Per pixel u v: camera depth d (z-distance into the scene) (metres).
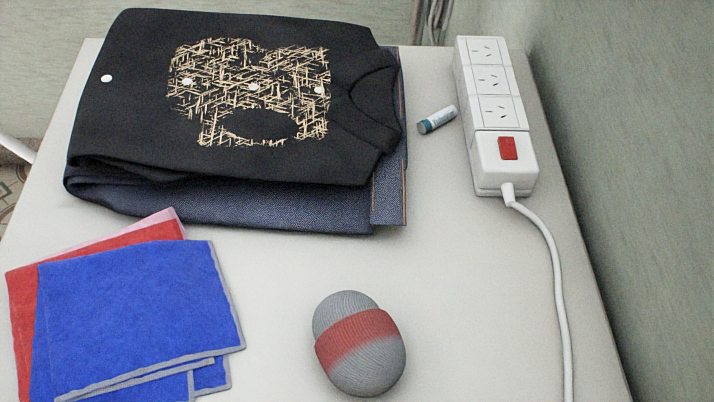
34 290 0.522
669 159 0.470
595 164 0.601
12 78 1.462
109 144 0.559
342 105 0.632
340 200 0.590
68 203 0.602
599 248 0.590
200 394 0.488
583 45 0.632
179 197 0.585
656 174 0.489
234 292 0.549
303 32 0.696
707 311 0.421
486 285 0.566
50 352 0.482
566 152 0.674
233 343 0.514
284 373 0.504
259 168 0.569
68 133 0.661
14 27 1.356
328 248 0.583
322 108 0.625
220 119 0.605
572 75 0.660
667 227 0.472
